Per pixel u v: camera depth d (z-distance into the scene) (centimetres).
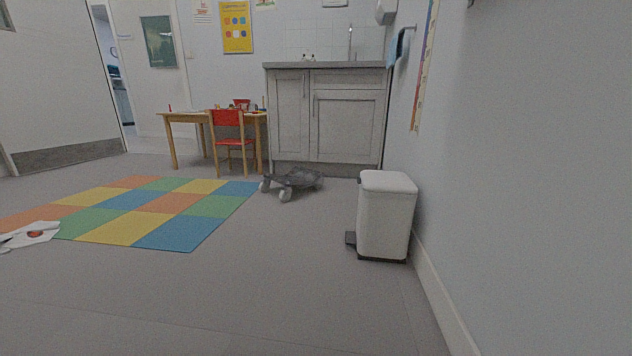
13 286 76.1
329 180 186.0
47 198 145.2
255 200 145.9
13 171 182.1
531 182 36.9
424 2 97.3
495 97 47.1
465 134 58.0
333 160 182.9
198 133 256.2
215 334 61.2
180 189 161.5
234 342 59.2
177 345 58.3
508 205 41.7
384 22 173.8
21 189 159.3
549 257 33.0
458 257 58.0
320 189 166.1
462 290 55.3
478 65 54.0
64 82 212.7
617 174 25.4
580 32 30.4
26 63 186.4
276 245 99.9
